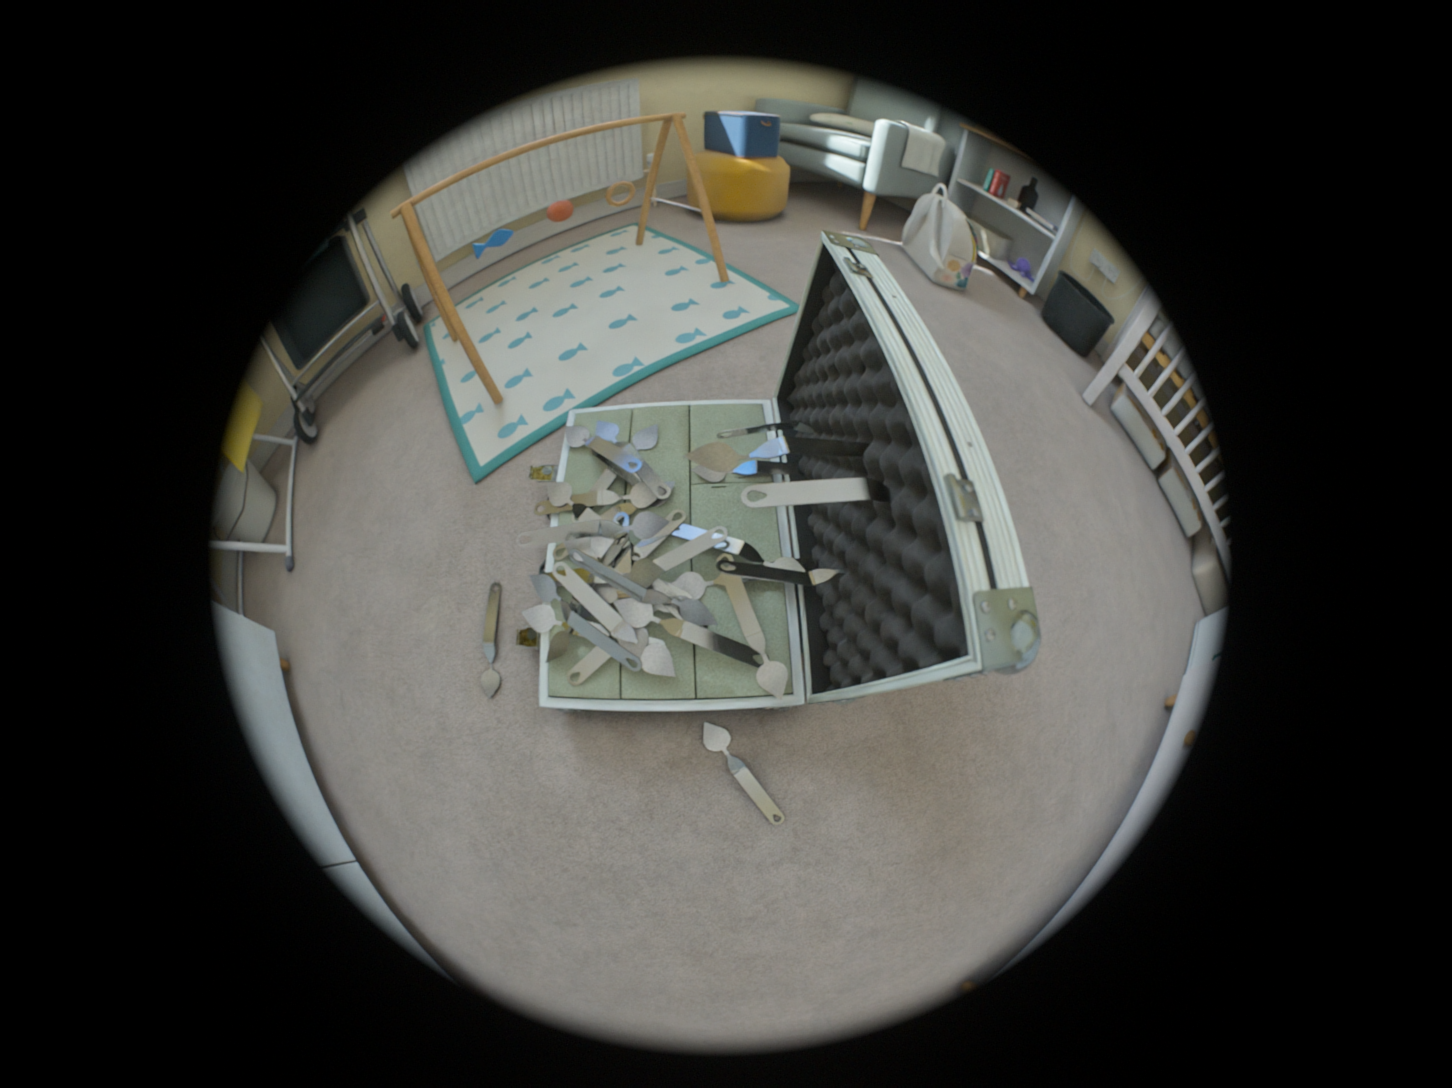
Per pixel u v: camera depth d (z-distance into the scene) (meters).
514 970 0.326
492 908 0.392
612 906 0.425
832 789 0.508
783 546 0.546
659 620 0.480
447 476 0.682
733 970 0.375
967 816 0.476
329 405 0.804
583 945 0.383
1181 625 0.574
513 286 0.926
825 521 0.499
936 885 0.428
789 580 0.438
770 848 0.475
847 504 0.423
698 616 0.477
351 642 0.552
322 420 0.780
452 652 0.564
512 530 0.642
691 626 0.469
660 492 0.545
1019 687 0.554
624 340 0.799
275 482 0.702
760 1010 0.321
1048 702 0.540
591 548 0.524
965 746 0.523
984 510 0.216
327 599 0.579
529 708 0.541
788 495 0.329
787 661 0.485
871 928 0.403
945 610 0.265
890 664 0.333
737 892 0.445
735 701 0.474
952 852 0.451
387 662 0.547
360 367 0.858
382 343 0.896
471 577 0.611
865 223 1.087
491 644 0.559
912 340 0.270
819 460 0.528
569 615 0.475
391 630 0.569
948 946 0.356
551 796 0.493
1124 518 0.693
